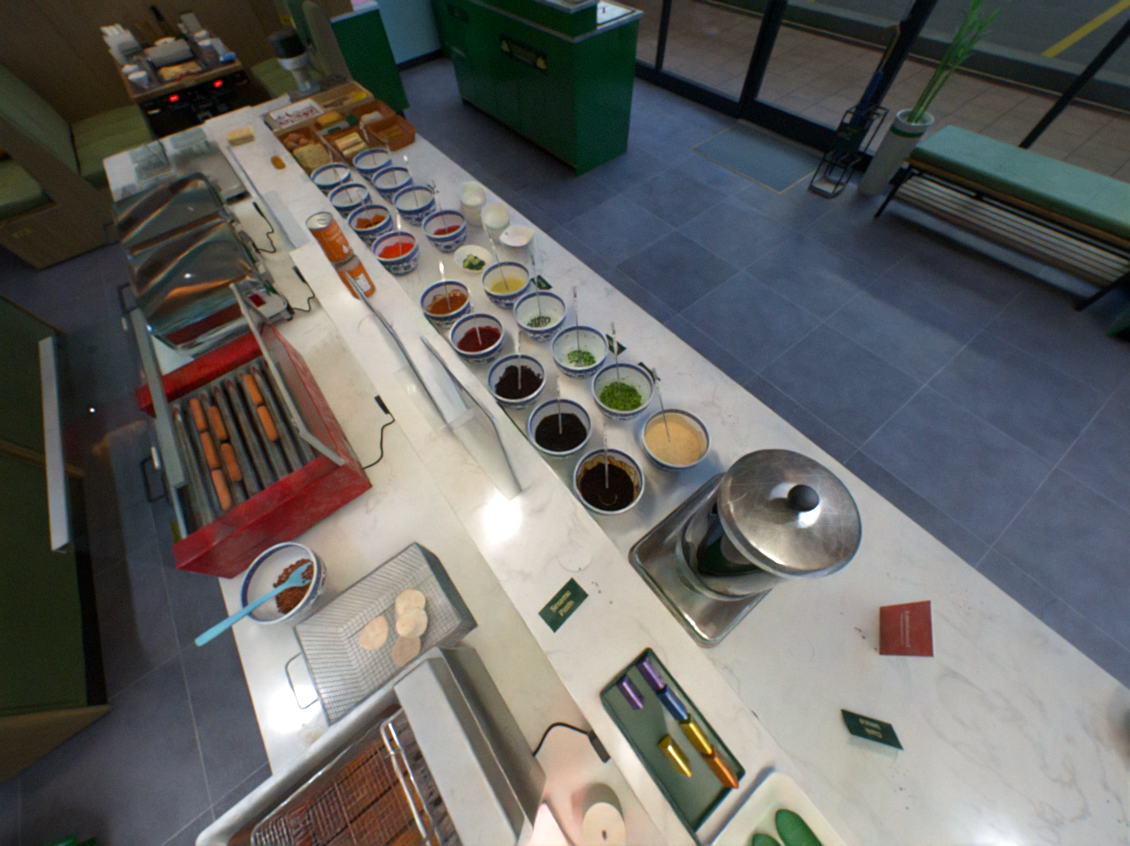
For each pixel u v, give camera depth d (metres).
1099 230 2.012
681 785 0.582
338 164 1.780
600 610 0.709
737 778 0.574
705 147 3.341
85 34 3.178
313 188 1.493
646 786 0.587
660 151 3.361
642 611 0.704
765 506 0.504
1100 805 0.685
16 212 2.823
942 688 0.780
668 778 0.587
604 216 2.957
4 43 2.996
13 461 1.821
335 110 2.139
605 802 0.656
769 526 0.493
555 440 1.070
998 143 2.344
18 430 1.940
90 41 3.213
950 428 1.928
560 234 2.884
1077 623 1.498
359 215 1.600
